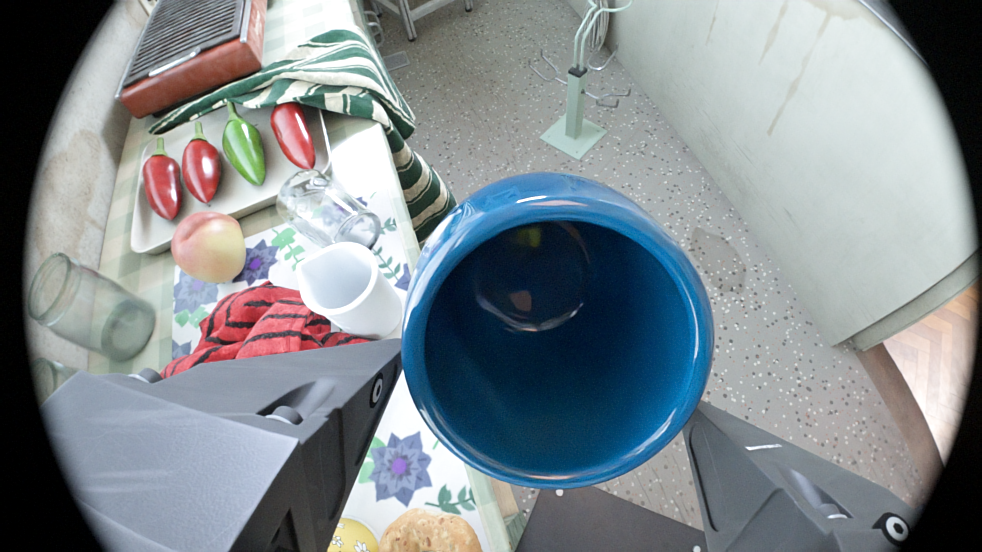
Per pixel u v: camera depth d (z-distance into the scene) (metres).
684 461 1.112
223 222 0.447
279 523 0.055
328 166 0.516
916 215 0.804
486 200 0.096
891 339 1.189
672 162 1.573
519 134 1.709
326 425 0.070
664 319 0.121
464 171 1.647
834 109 0.927
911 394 1.098
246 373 0.078
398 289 0.453
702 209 1.467
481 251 0.172
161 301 0.479
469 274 0.173
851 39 0.801
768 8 0.992
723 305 1.301
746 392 1.175
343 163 0.548
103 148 0.592
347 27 0.675
